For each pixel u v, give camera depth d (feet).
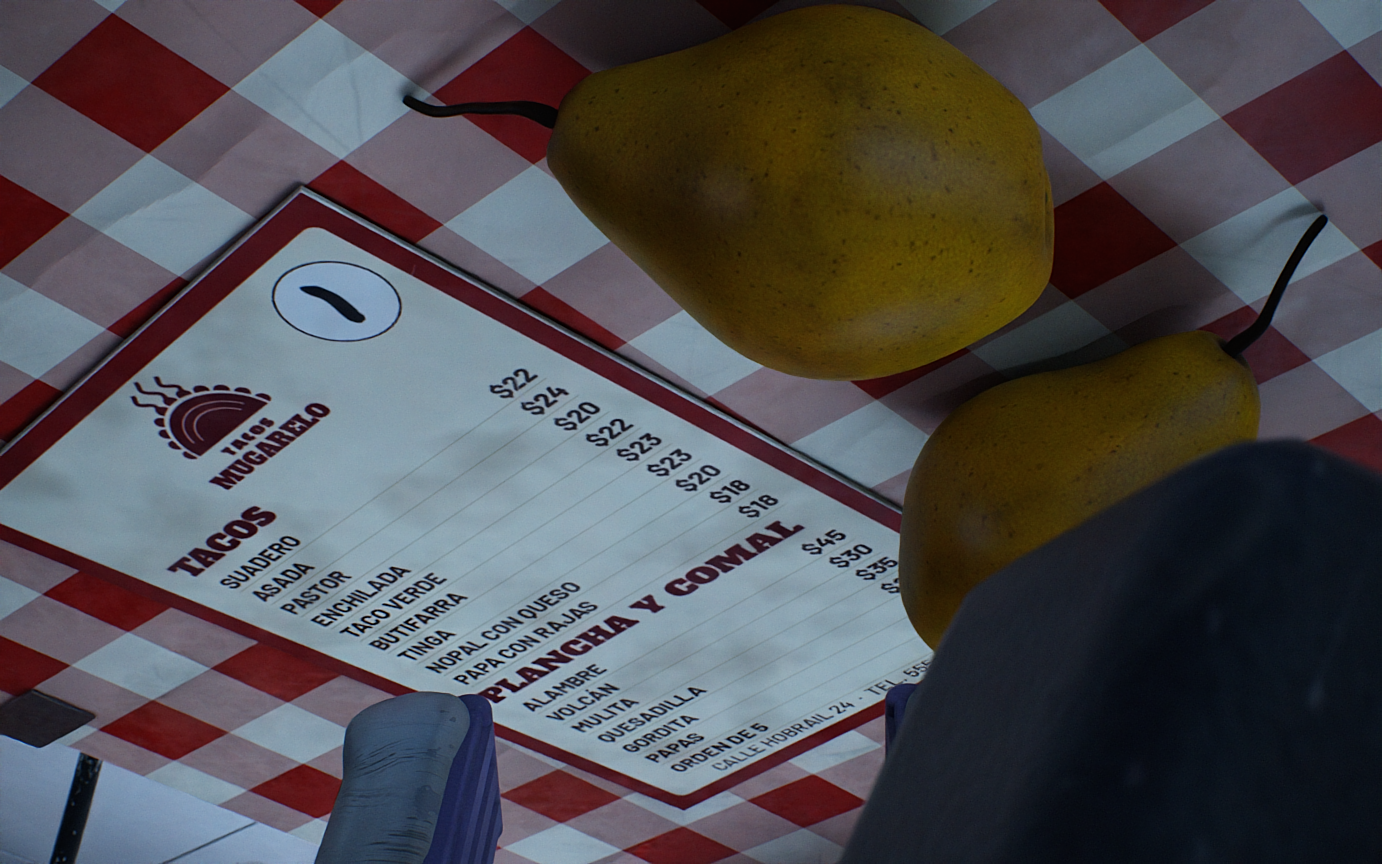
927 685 0.208
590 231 1.375
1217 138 1.303
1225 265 1.400
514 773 1.999
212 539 1.664
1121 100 1.277
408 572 1.702
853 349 1.146
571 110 1.193
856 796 2.035
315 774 2.002
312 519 1.640
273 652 1.817
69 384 1.510
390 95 1.276
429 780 0.629
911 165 1.094
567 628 1.772
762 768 1.977
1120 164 1.322
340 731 1.933
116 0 1.215
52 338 1.468
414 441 1.556
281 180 1.337
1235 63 1.252
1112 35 1.234
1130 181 1.335
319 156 1.319
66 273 1.411
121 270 1.409
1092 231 1.373
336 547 1.672
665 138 1.138
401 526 1.648
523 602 1.739
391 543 1.667
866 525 1.644
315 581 1.714
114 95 1.277
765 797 2.038
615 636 1.782
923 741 0.196
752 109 1.106
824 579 1.708
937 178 1.098
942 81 1.117
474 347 1.465
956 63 1.133
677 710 1.887
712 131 1.115
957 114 1.111
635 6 1.217
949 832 0.168
